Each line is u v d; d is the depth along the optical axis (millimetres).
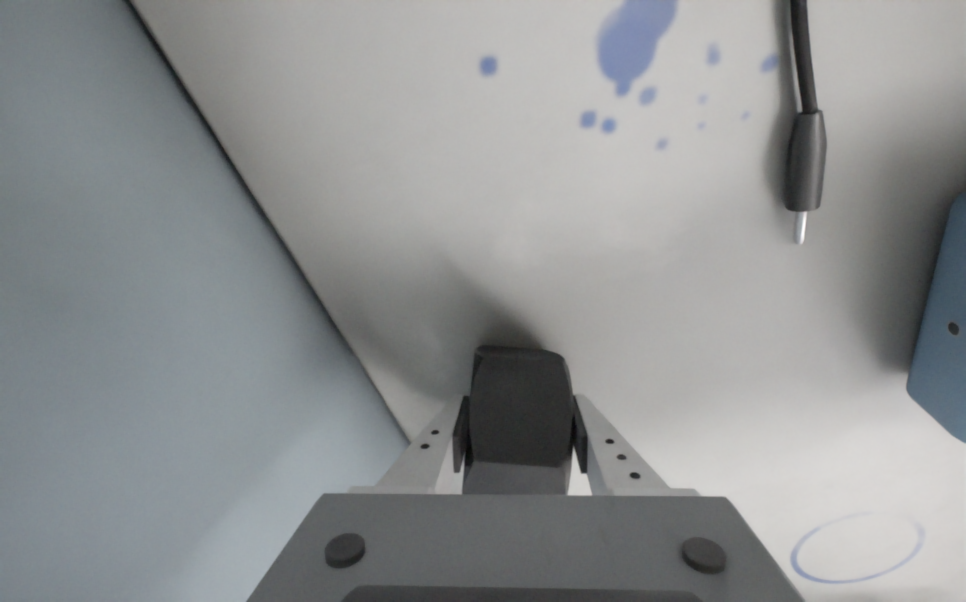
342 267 175
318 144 152
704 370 196
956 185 154
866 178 154
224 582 117
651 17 132
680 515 80
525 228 166
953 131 146
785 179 155
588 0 130
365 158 154
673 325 185
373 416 209
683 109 144
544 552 72
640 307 181
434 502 85
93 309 105
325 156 154
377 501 86
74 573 88
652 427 214
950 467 222
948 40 133
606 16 132
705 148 150
